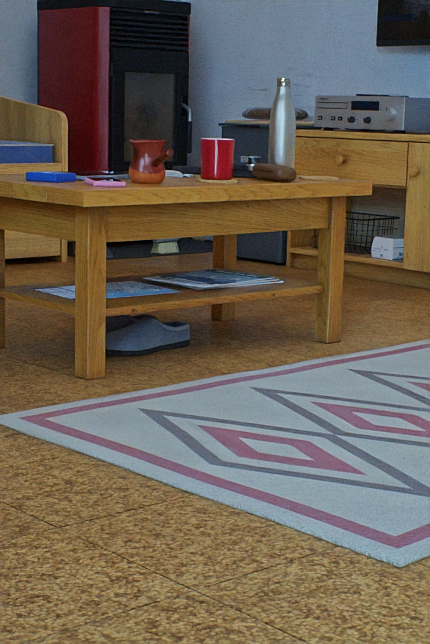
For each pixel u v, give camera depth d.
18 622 1.472
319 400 2.603
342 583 1.617
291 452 2.205
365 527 1.819
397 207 4.785
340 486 2.014
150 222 2.832
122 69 5.108
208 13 5.553
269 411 2.499
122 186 2.757
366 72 4.901
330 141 4.534
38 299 2.921
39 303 2.919
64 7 5.201
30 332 3.324
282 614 1.514
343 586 1.607
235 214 2.998
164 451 2.192
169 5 5.216
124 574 1.630
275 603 1.547
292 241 4.772
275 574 1.643
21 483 2.008
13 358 2.984
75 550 1.713
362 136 4.418
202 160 2.991
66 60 5.226
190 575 1.633
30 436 2.291
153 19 5.190
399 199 4.774
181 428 2.351
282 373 2.859
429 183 4.215
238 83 5.450
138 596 1.558
